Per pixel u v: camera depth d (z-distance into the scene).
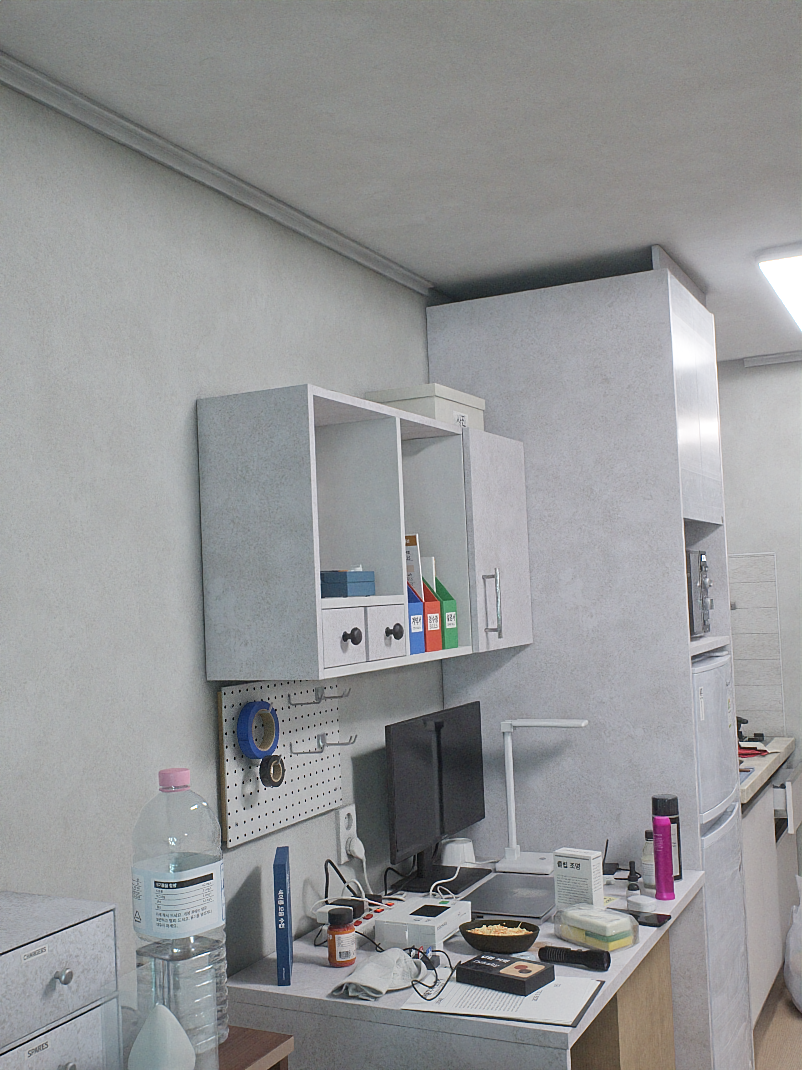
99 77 1.840
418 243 2.801
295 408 2.084
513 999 1.966
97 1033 1.182
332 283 2.702
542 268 3.068
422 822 2.698
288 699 2.376
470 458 2.699
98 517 1.917
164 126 2.043
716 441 3.341
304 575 2.068
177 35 1.715
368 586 2.325
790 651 4.353
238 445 2.138
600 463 2.945
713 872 2.904
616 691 2.912
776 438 4.395
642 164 2.331
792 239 2.896
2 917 1.182
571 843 2.956
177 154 2.149
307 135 2.112
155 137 2.074
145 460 2.038
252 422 2.126
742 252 2.994
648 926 2.370
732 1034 2.962
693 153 2.282
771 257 2.951
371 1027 1.982
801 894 3.715
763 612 4.402
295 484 2.081
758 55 1.862
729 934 2.993
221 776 2.180
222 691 2.171
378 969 2.065
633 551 2.901
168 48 1.754
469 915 2.376
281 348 2.478
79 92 1.891
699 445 3.113
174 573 2.094
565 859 2.399
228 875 2.187
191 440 2.165
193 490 2.161
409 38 1.757
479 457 2.750
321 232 2.646
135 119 2.008
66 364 1.869
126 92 1.899
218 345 2.264
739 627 4.441
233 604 2.135
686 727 2.831
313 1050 2.033
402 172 2.320
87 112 1.935
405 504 2.771
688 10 1.704
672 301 2.914
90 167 1.950
